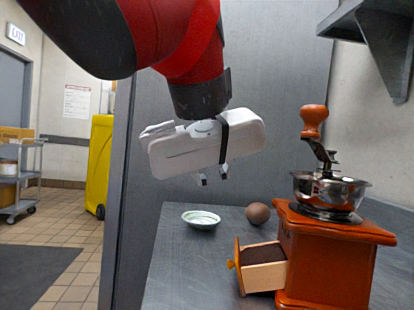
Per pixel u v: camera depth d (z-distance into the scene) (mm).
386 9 587
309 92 894
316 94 899
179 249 433
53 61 3933
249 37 849
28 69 3683
